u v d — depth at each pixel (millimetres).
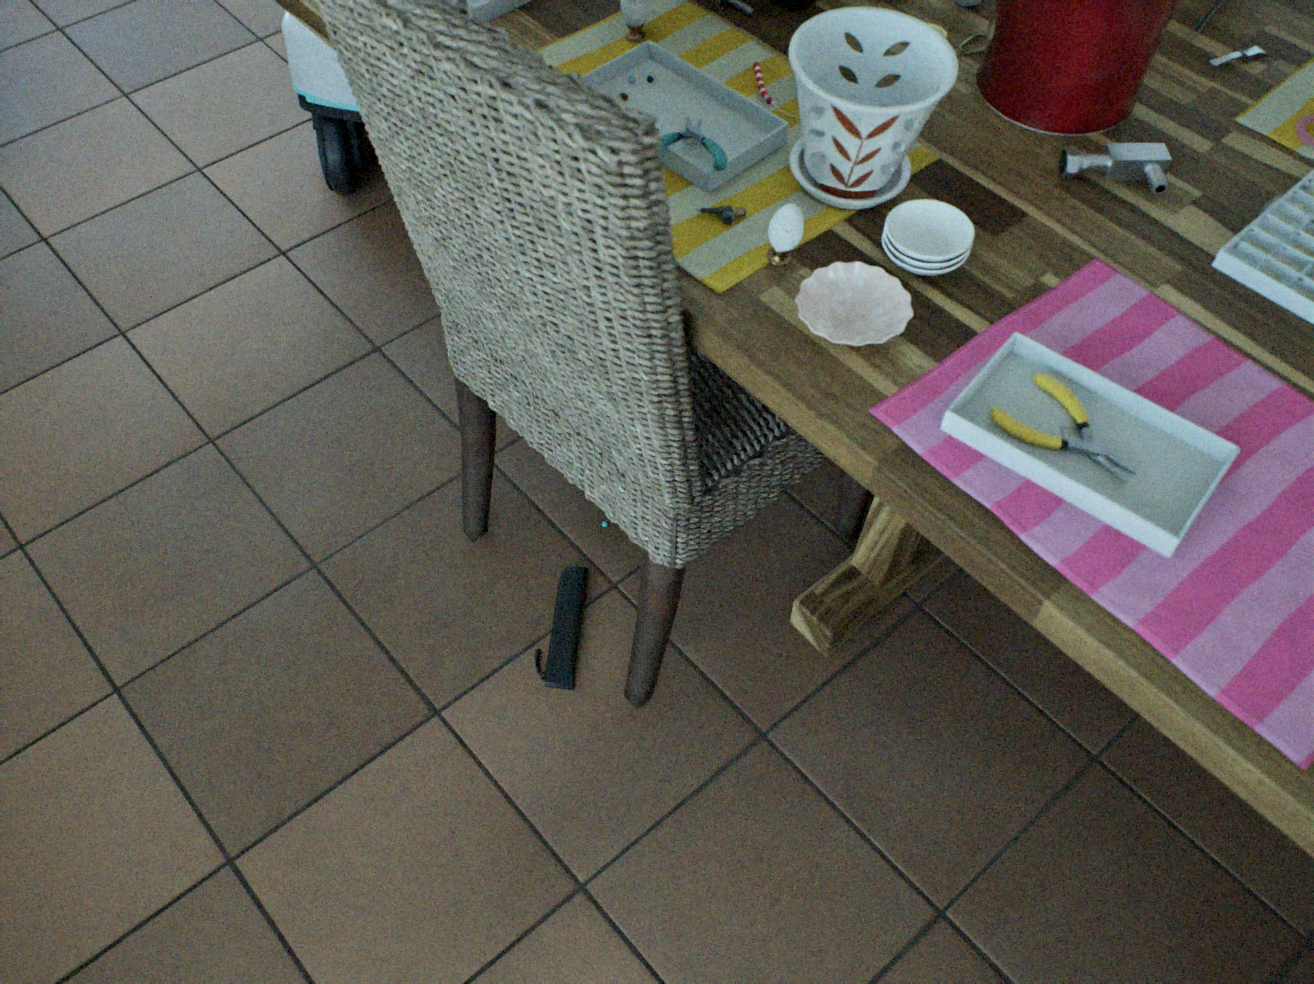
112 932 1496
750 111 1278
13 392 2036
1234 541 962
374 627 1767
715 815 1599
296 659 1733
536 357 1299
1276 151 1271
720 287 1131
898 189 1191
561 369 1263
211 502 1902
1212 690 880
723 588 1816
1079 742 1672
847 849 1573
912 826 1593
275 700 1693
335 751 1647
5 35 2677
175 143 2454
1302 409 1047
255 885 1534
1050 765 1649
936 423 1033
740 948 1495
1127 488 988
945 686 1720
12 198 2342
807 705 1699
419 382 2062
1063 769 1645
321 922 1507
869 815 1602
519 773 1632
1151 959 1493
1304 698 877
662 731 1672
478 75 923
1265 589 934
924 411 1040
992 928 1514
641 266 987
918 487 992
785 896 1535
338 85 2118
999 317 1115
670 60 1326
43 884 1532
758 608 1795
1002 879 1552
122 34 2685
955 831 1590
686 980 1471
